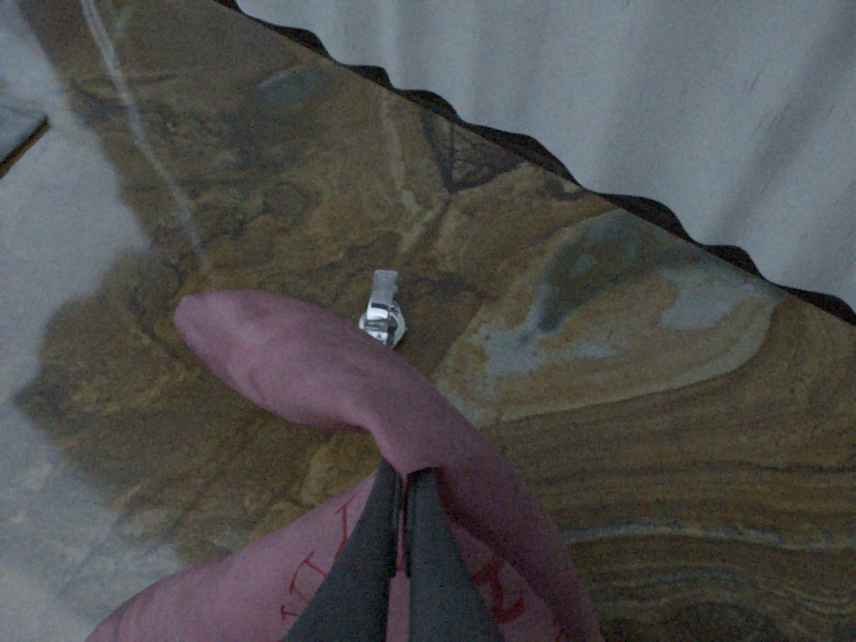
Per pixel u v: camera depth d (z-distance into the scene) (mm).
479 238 650
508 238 651
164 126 730
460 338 585
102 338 577
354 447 526
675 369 573
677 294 617
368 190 683
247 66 791
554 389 559
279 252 635
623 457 527
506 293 614
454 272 626
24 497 499
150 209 662
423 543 109
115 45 808
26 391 547
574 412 548
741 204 602
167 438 527
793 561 485
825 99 502
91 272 617
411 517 116
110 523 489
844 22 448
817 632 459
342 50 783
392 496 122
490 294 613
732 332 595
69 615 454
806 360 581
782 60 492
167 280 614
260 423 536
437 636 90
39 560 474
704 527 497
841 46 464
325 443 528
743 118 546
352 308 601
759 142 542
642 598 468
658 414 548
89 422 533
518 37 638
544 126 708
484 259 636
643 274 630
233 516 494
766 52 505
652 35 535
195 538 485
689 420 546
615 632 456
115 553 478
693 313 606
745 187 583
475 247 644
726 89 554
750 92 531
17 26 825
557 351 580
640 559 483
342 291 611
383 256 635
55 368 560
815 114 514
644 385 563
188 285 611
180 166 696
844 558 487
